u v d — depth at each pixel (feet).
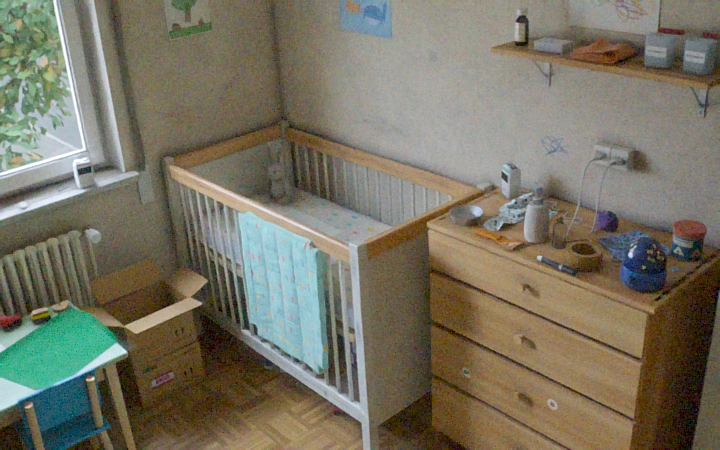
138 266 10.648
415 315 8.886
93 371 8.230
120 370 10.530
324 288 9.039
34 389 8.040
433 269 8.334
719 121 6.818
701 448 6.946
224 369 11.006
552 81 8.052
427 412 9.869
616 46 7.006
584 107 7.858
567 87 7.935
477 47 8.665
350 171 11.183
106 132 10.515
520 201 8.109
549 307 7.151
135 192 10.651
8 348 8.711
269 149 11.213
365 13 9.848
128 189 10.565
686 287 6.650
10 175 9.669
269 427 9.793
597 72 7.609
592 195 8.136
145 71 10.245
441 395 8.845
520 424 8.032
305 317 9.051
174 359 10.356
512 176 8.354
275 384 10.613
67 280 10.315
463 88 9.025
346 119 10.863
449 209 8.721
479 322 7.952
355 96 10.553
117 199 10.493
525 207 8.114
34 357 8.587
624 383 6.759
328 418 9.886
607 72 6.871
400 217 10.450
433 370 8.806
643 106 7.348
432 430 9.548
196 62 10.729
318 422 9.826
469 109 9.062
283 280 9.150
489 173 9.152
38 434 8.014
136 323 9.715
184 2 10.333
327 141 11.137
